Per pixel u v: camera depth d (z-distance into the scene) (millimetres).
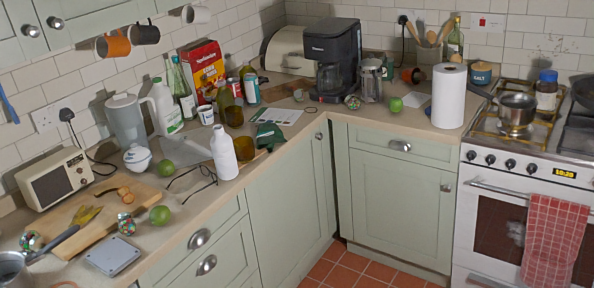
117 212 1503
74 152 1647
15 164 1610
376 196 2167
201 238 1543
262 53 2638
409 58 2394
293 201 2053
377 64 1984
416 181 1998
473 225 1898
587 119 1753
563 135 1661
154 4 1588
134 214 1509
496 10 2075
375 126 1932
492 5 2075
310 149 2093
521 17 2030
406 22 2206
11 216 1581
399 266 2360
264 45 2637
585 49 1945
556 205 1587
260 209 1836
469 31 2183
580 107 1877
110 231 1449
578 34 1935
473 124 1844
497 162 1724
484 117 1885
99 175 1759
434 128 1814
